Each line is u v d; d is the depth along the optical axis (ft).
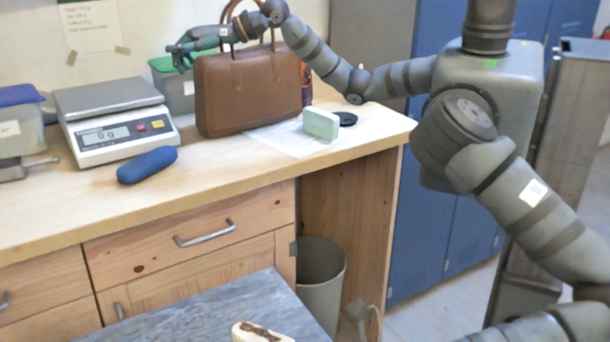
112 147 3.680
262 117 4.171
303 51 3.367
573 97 2.250
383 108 4.670
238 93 3.965
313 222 6.333
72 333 3.402
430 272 6.289
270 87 4.102
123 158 3.807
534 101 2.155
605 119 2.238
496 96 2.206
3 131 3.665
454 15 4.582
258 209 3.817
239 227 3.793
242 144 4.006
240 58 3.909
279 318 3.151
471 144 1.970
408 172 5.201
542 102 2.373
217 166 3.677
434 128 2.032
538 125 2.449
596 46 2.306
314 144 3.991
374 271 5.370
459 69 2.255
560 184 2.452
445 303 6.449
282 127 4.297
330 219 5.924
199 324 3.113
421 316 6.252
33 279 3.084
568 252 1.862
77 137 3.645
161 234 3.444
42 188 3.417
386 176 4.745
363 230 5.349
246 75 3.950
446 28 4.599
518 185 1.942
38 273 3.084
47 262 3.085
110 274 3.363
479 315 6.257
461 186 2.051
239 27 3.215
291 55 4.144
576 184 2.419
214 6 4.837
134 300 3.561
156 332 3.058
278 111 4.245
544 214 1.897
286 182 3.852
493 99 2.213
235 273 3.996
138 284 3.520
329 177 5.689
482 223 6.458
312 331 3.053
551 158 2.414
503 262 2.876
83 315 3.387
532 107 2.168
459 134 1.964
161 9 4.584
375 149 4.107
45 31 4.160
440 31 4.574
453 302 6.463
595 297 1.842
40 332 3.267
